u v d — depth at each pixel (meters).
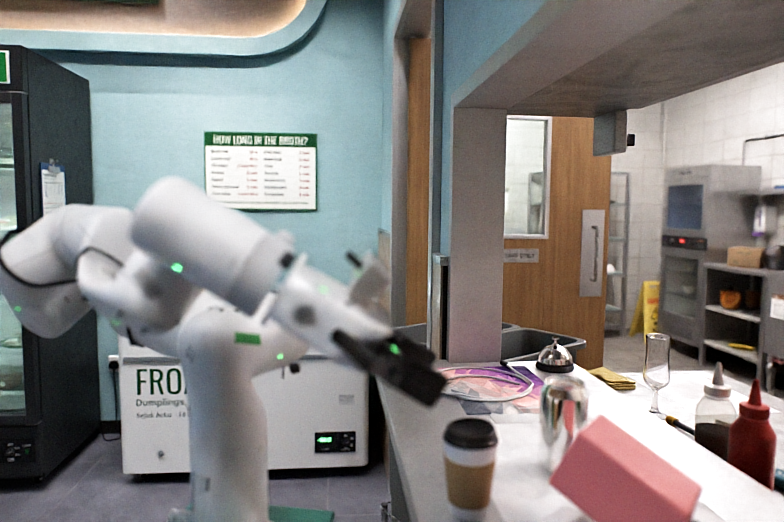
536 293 2.514
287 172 3.153
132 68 3.031
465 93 1.147
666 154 6.067
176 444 2.584
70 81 2.773
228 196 3.130
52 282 0.662
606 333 5.951
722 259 4.725
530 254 2.493
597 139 1.454
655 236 6.185
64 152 2.715
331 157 3.184
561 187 2.490
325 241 3.220
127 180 3.077
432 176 1.426
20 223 2.384
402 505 1.959
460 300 1.302
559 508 0.670
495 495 0.700
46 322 0.716
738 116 4.972
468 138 1.272
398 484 1.970
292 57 3.116
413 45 2.346
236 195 3.134
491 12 0.969
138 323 0.512
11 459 2.473
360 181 3.213
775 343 3.889
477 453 0.621
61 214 0.675
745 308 4.565
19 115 2.348
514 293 2.500
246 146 3.118
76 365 2.844
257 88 3.110
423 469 0.770
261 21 3.078
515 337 2.016
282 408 2.622
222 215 0.477
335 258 3.235
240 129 3.119
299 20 3.046
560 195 2.492
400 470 0.802
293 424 2.634
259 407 0.672
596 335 2.573
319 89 3.146
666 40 0.803
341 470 2.772
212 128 3.102
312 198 3.180
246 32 3.075
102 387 3.155
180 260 0.466
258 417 0.669
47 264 0.659
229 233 0.470
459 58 1.220
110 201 3.077
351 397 2.652
